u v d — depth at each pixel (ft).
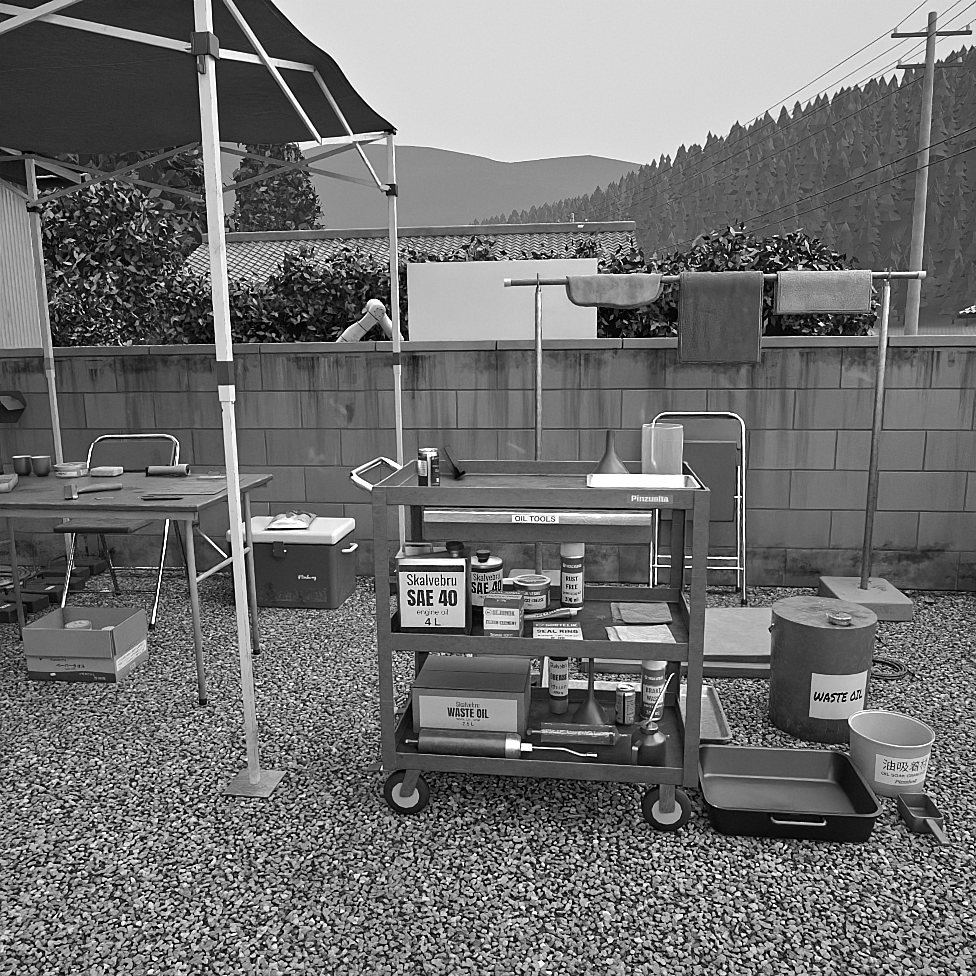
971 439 11.825
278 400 13.148
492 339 12.973
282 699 8.842
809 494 12.289
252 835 6.342
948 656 9.715
